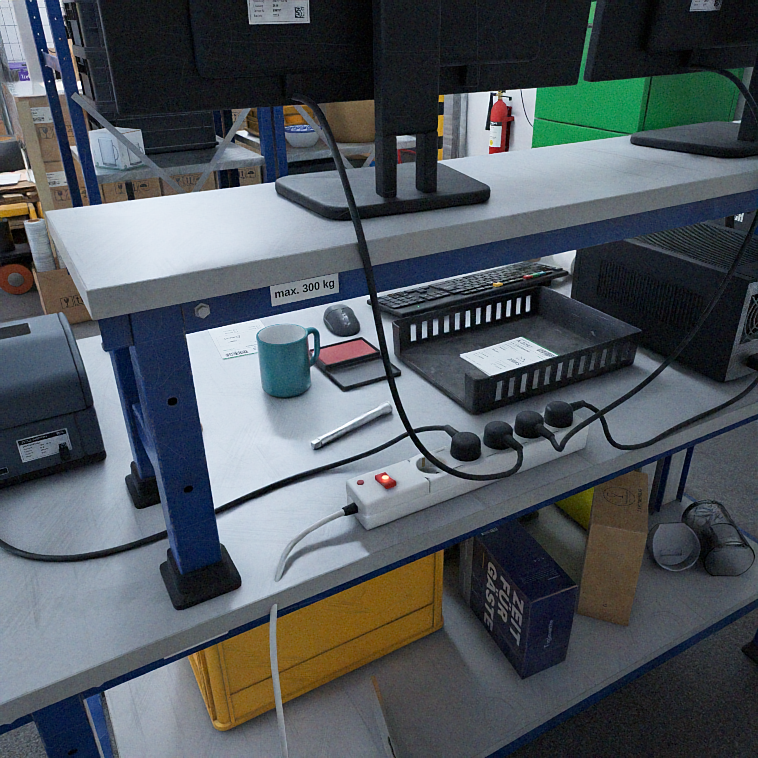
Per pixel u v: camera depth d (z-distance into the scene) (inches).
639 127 124.09
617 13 33.64
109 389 45.03
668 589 57.67
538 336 50.85
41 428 35.16
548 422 37.30
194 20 25.07
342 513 32.45
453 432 35.41
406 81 26.79
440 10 26.23
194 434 25.94
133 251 24.49
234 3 25.16
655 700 61.88
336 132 101.80
